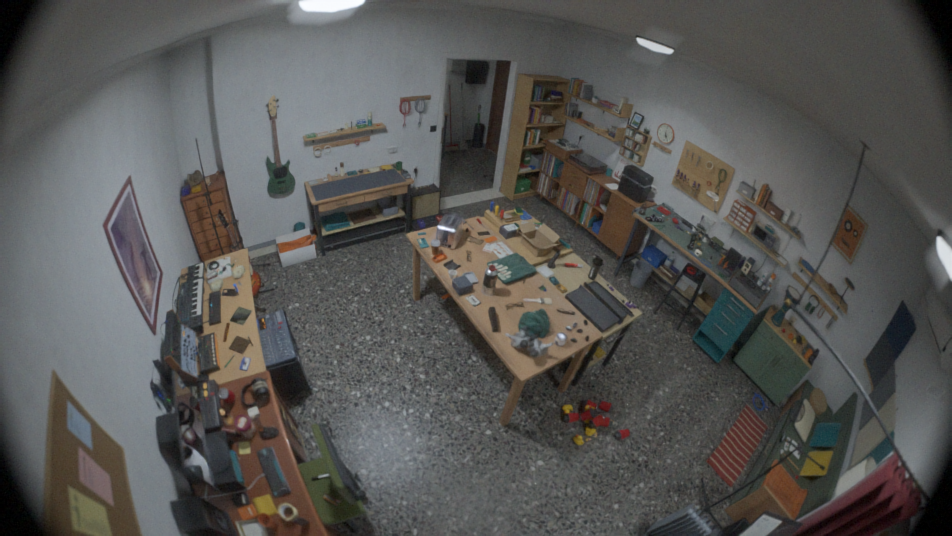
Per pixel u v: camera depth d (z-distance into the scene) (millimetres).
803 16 163
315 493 1691
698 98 3255
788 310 2847
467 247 3164
